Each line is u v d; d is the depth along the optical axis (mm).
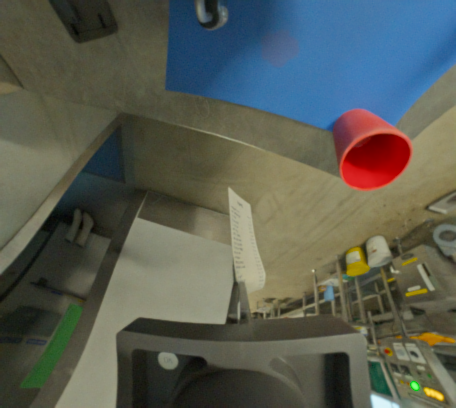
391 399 6003
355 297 3742
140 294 1347
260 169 1563
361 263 2076
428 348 1400
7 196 399
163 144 1485
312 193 1680
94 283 1313
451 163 1233
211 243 1791
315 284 2646
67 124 535
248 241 213
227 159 1530
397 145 247
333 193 1646
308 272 2879
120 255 1457
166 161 1609
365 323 1884
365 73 241
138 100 325
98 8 215
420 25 200
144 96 318
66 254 2258
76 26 231
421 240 2000
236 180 1680
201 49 251
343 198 1672
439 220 1706
